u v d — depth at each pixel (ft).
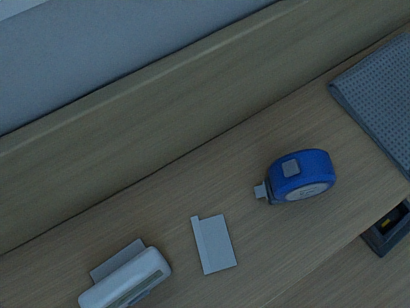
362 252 2.783
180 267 1.433
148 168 1.591
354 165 1.698
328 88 1.887
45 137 1.108
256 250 1.485
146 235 1.490
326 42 1.739
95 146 1.279
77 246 1.445
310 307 2.562
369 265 2.733
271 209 1.577
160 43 1.241
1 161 1.066
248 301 1.381
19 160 1.108
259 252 1.482
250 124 1.781
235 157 1.692
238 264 1.453
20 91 1.039
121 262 1.416
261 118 1.800
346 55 1.971
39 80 1.054
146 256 1.235
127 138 1.355
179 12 1.197
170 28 1.222
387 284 2.663
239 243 1.496
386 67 1.941
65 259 1.414
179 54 1.274
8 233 1.332
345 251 2.783
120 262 1.415
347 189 1.638
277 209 1.578
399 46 1.999
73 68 1.099
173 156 1.644
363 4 1.699
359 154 1.727
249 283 1.416
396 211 2.918
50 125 1.112
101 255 1.435
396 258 2.766
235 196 1.599
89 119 1.169
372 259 2.758
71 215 1.499
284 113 1.820
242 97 1.635
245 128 1.769
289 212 1.574
